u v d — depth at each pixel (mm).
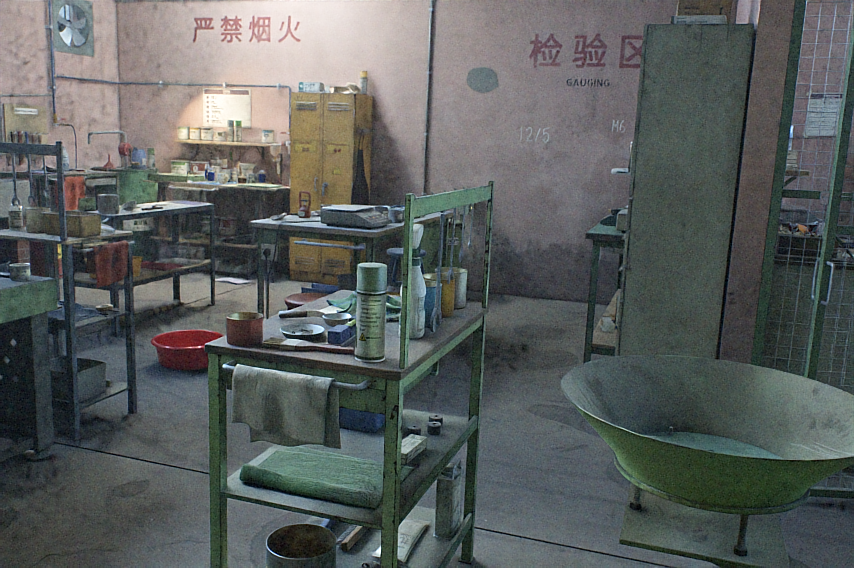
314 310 1963
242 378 1653
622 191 6128
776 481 1388
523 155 6334
